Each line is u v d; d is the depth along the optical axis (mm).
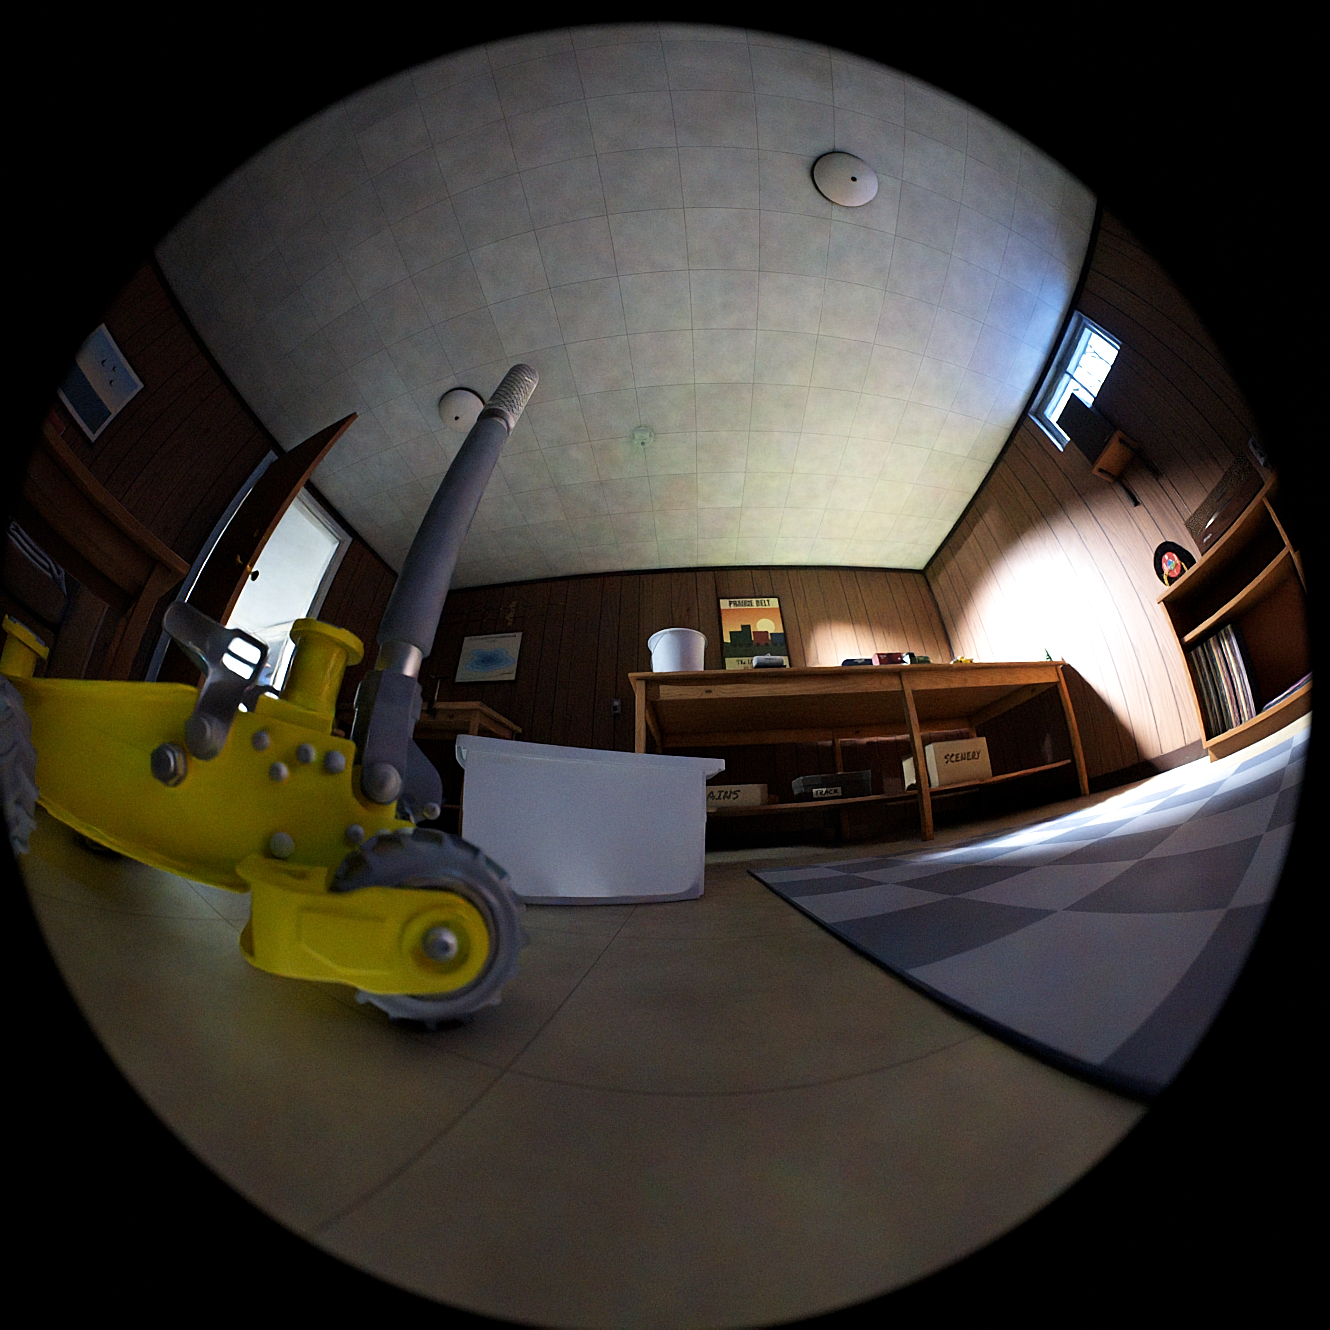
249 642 172
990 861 500
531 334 1265
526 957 302
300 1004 109
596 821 627
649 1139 79
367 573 2546
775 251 863
